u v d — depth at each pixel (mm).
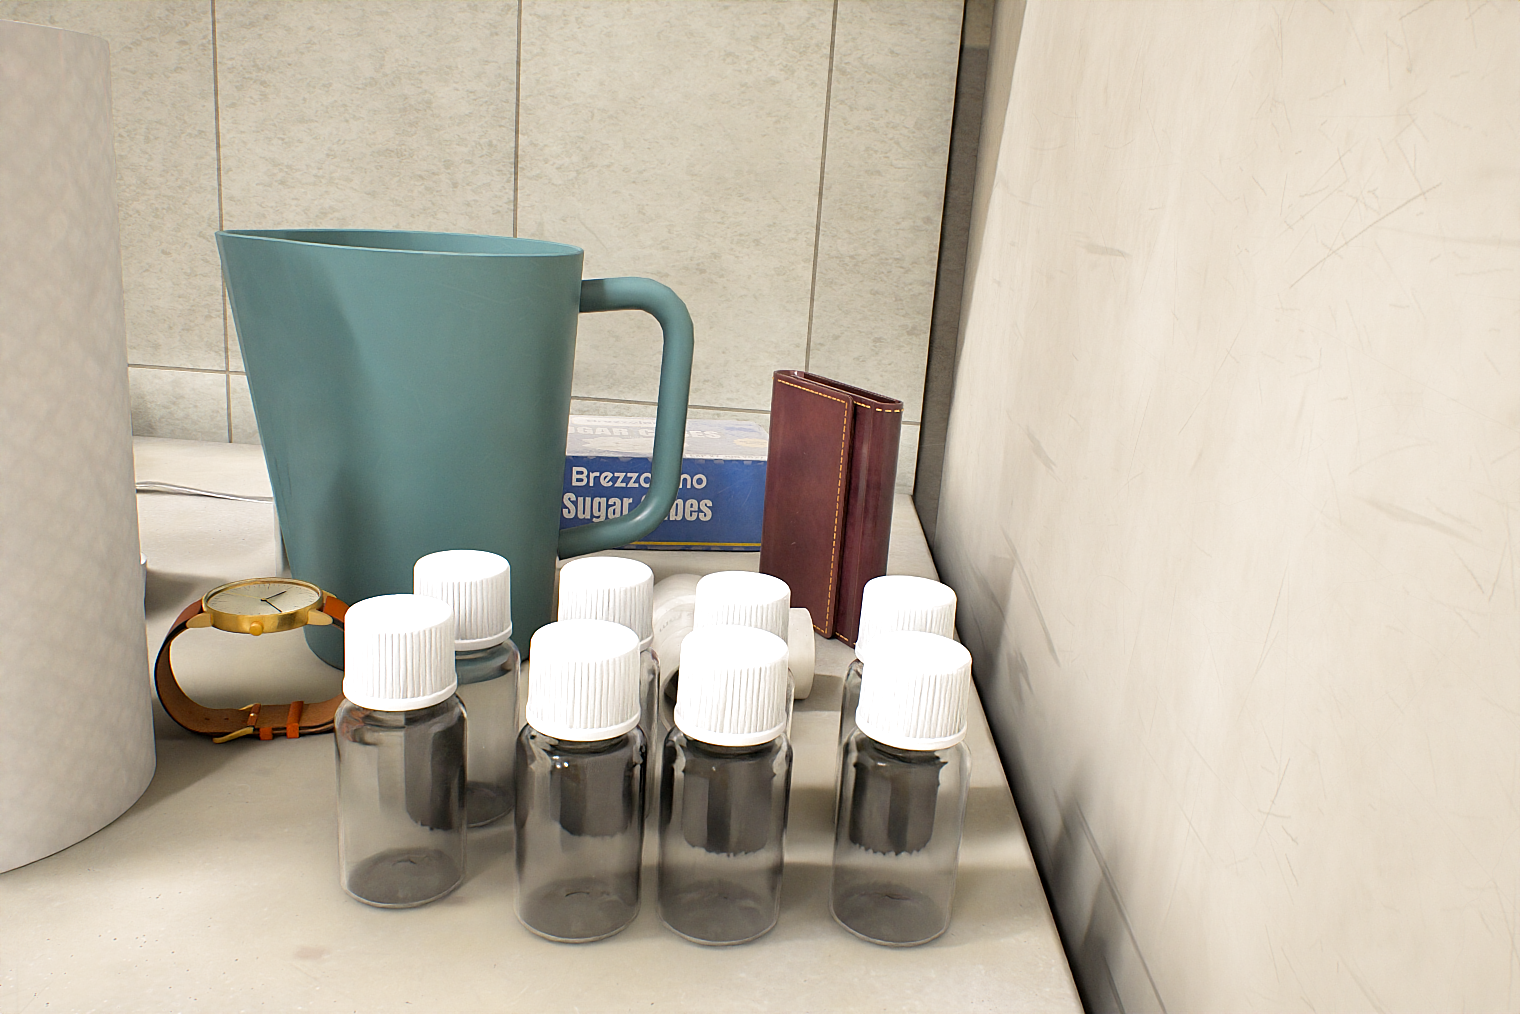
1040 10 598
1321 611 243
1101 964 373
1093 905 388
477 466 459
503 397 457
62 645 339
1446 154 207
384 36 767
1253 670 275
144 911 325
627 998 306
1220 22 329
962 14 751
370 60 772
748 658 313
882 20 754
